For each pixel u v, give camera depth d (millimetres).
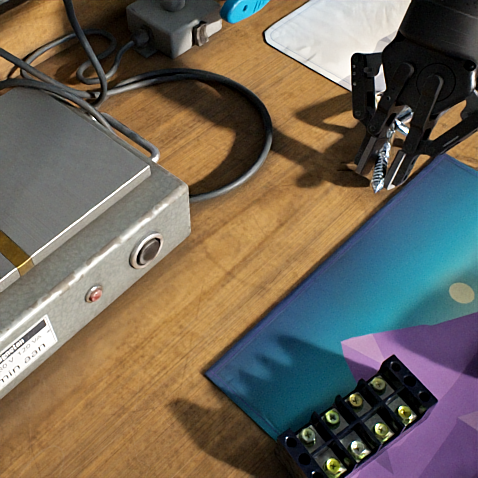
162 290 547
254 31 767
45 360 512
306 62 724
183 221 545
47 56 749
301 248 568
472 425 462
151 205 508
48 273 473
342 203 597
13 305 457
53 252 484
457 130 538
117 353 513
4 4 686
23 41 713
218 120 674
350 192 605
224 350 510
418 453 451
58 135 546
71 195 503
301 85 702
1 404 491
